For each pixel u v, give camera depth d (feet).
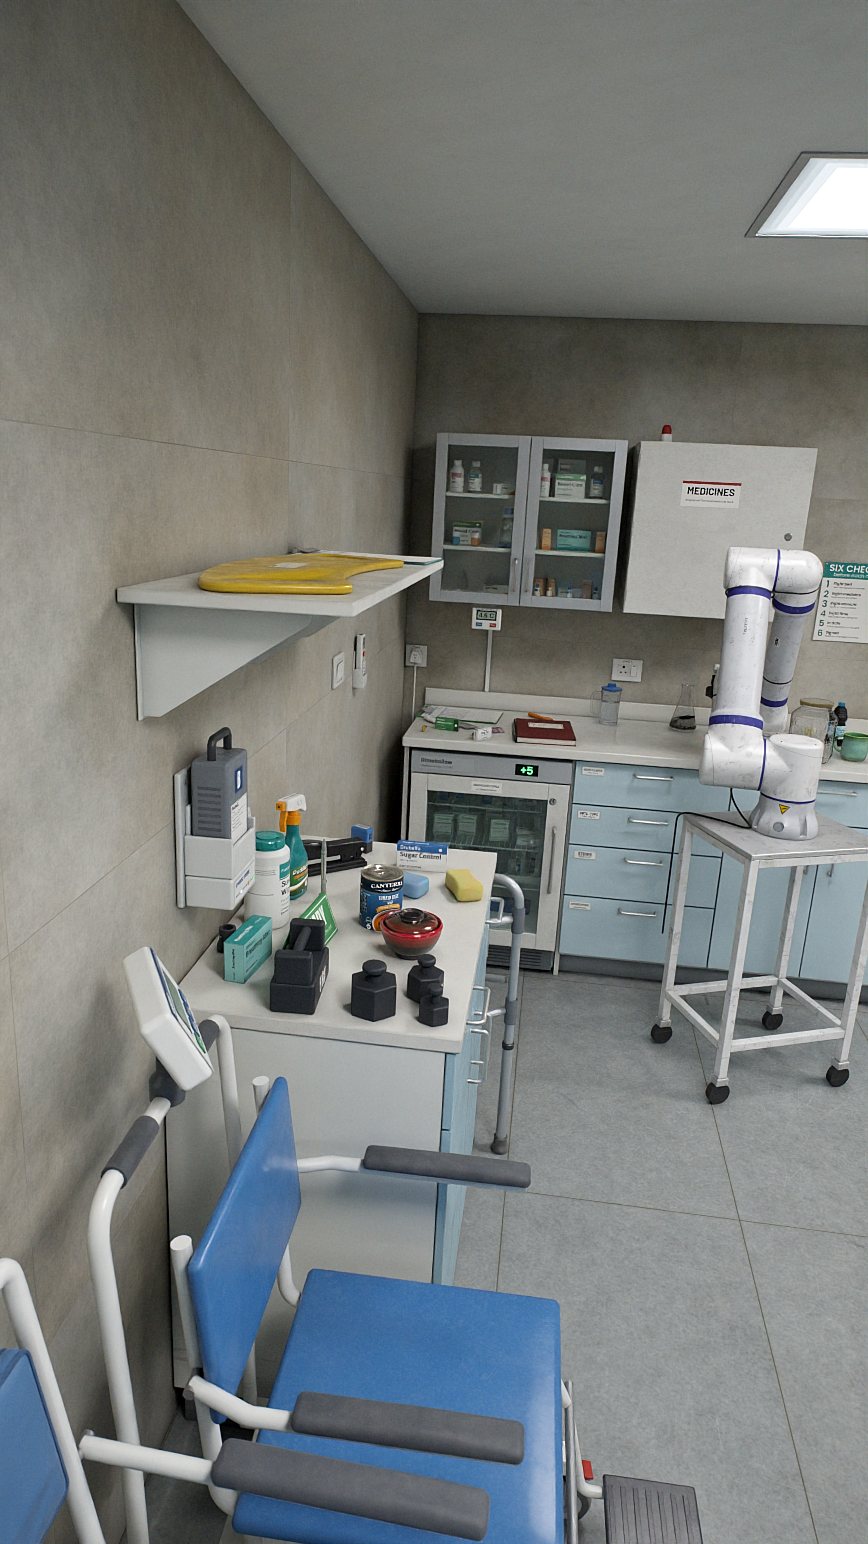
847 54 4.727
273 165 6.102
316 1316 5.004
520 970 12.283
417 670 13.273
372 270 9.212
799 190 6.749
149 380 4.580
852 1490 5.945
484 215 7.740
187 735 5.447
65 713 4.046
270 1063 5.370
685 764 11.130
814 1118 9.579
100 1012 4.622
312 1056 5.322
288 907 6.389
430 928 5.931
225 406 5.612
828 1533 5.687
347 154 6.490
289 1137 4.936
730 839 9.370
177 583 4.719
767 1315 7.206
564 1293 7.313
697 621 12.607
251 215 5.779
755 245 8.221
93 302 3.993
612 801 11.430
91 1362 4.855
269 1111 4.682
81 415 3.972
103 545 4.258
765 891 11.478
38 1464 3.204
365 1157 5.122
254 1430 6.125
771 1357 6.850
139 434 4.522
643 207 7.324
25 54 3.379
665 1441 6.196
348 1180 5.511
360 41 4.847
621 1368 6.704
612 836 11.545
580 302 10.940
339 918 6.544
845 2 4.248
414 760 11.597
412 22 4.624
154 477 4.726
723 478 11.122
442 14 4.533
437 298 11.116
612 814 11.472
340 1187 5.531
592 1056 10.458
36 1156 4.114
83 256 3.883
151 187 4.433
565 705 13.063
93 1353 4.870
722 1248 7.836
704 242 8.207
